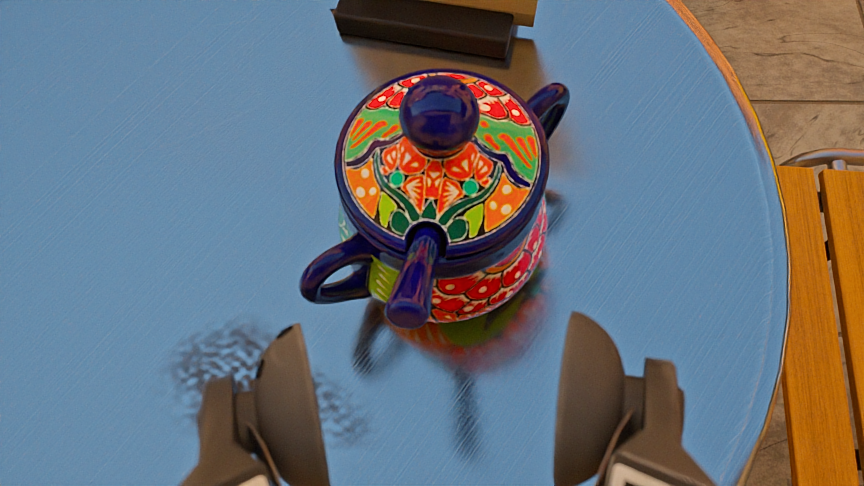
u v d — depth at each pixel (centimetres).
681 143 36.9
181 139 38.3
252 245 35.4
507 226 25.4
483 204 25.2
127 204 36.7
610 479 10.4
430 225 25.5
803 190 66.3
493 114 26.4
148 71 40.4
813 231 64.5
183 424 31.7
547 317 33.2
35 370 33.1
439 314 29.8
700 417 30.9
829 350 59.7
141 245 35.7
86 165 37.9
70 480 30.9
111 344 33.5
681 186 35.8
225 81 39.9
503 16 38.8
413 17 39.0
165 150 38.1
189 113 39.0
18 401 32.5
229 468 10.3
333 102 39.0
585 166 36.6
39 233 36.2
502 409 31.4
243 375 32.6
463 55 40.0
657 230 34.8
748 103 37.5
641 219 35.1
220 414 11.7
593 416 11.7
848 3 131.8
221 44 41.1
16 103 39.9
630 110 37.9
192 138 38.3
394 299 21.1
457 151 24.7
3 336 33.9
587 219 35.2
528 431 31.0
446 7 39.2
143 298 34.4
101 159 38.0
